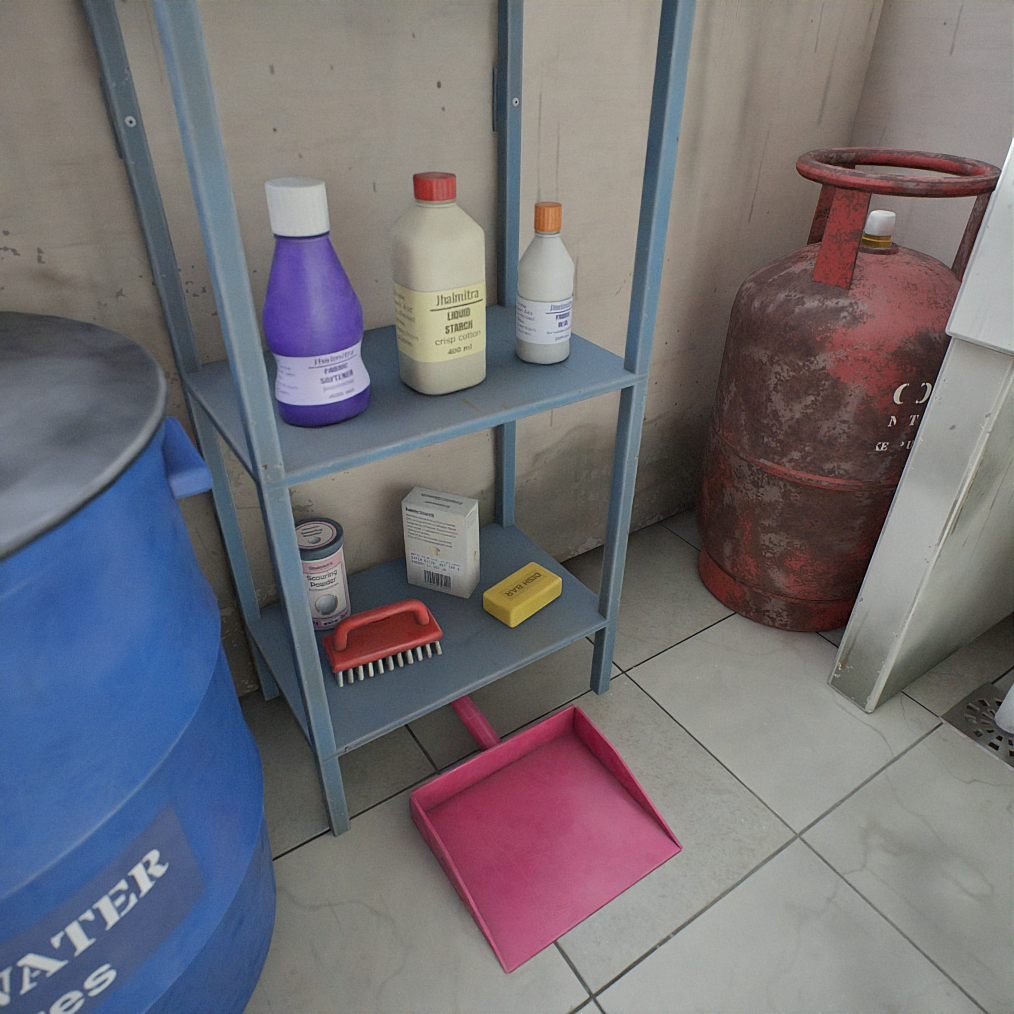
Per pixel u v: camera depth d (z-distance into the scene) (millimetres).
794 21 975
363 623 817
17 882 402
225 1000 631
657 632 1110
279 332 586
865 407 879
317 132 712
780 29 968
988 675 1047
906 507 842
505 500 1061
